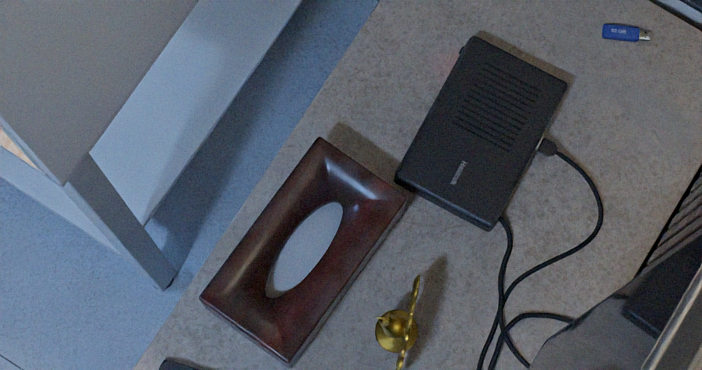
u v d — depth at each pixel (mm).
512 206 1576
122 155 1883
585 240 1562
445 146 1554
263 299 1473
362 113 1600
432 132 1558
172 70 1912
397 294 1551
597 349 755
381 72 1612
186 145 1887
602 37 1624
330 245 1487
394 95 1605
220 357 1532
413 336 1533
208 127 1893
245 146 2125
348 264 1482
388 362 1533
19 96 1030
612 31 1616
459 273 1557
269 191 1577
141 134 1890
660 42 1624
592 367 730
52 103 1103
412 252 1562
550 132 1597
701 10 1638
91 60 1128
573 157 1590
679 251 676
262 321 1467
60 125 1151
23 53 989
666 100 1607
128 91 1267
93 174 1376
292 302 1472
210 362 1531
